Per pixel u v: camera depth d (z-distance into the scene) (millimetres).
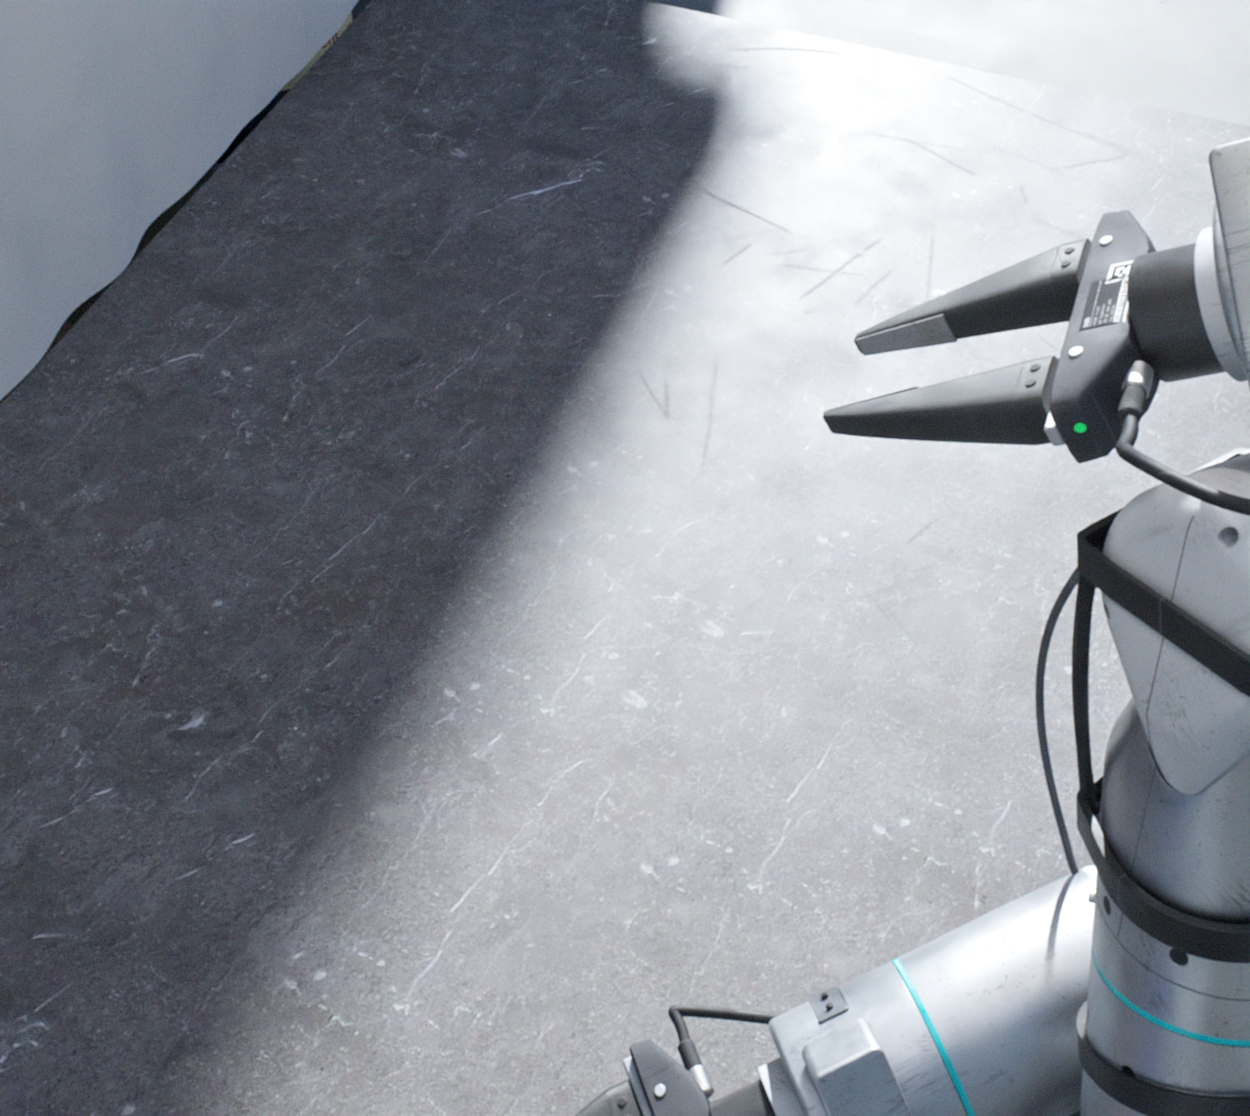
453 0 2007
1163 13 3646
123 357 1554
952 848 1204
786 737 1269
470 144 1800
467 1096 1070
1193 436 1505
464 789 1231
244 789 1228
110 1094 1067
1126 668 732
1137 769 753
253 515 1418
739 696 1295
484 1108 1065
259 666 1307
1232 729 692
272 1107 1063
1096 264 778
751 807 1225
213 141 1758
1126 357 726
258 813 1214
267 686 1294
